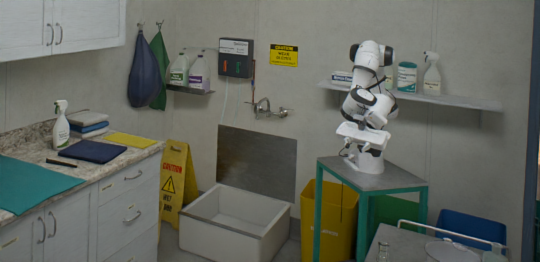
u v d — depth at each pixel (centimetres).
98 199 236.9
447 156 300.3
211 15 387.7
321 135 341.5
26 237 199.6
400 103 314.3
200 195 393.0
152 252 280.4
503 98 284.8
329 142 338.5
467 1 294.4
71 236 222.7
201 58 392.7
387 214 314.0
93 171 233.5
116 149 259.6
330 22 337.9
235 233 308.8
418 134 308.8
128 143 275.7
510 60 283.0
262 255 305.1
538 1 275.0
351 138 196.7
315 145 343.7
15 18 223.6
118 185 250.1
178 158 371.1
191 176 379.5
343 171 248.7
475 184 292.5
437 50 303.0
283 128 356.2
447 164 300.3
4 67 257.3
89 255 232.8
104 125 292.2
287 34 354.4
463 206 295.8
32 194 204.8
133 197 261.9
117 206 250.1
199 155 393.9
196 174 395.4
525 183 278.4
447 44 300.1
